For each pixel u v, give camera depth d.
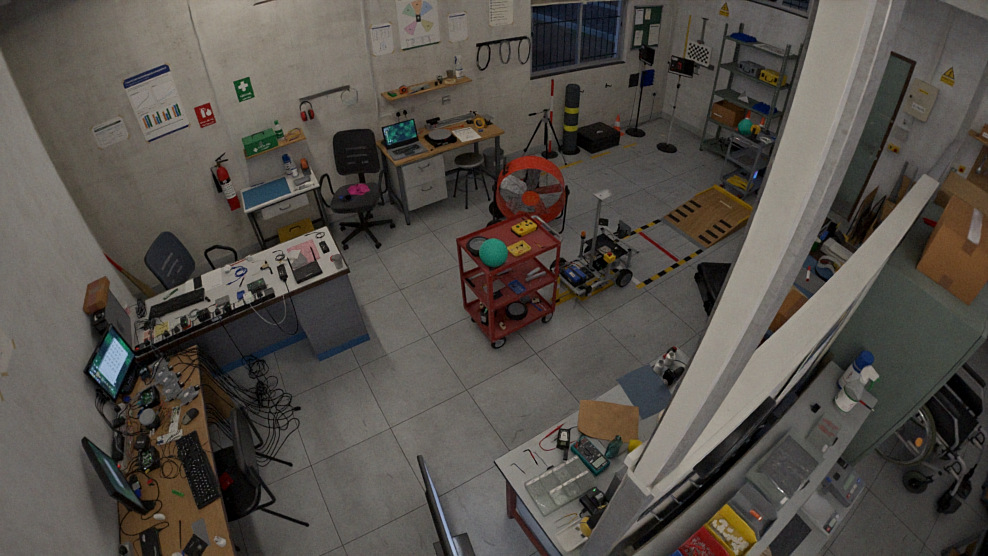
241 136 3.595
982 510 1.945
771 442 1.375
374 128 4.323
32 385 1.380
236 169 3.736
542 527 1.693
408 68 4.137
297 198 3.791
